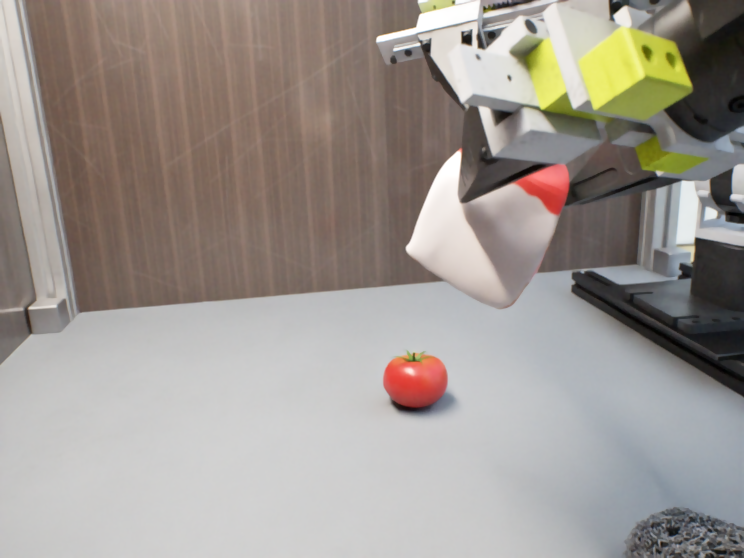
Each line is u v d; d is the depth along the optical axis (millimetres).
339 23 860
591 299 843
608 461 489
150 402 621
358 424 561
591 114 251
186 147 870
